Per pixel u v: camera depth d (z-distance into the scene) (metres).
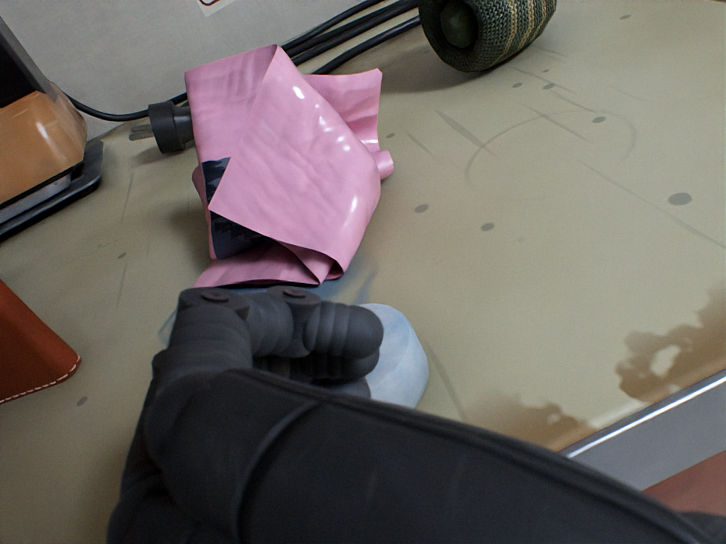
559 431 0.135
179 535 0.060
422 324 0.182
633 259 0.168
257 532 0.054
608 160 0.210
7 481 0.203
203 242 0.293
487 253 0.196
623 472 0.138
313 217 0.221
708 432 0.138
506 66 0.315
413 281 0.200
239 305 0.094
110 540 0.069
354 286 0.212
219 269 0.256
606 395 0.137
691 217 0.172
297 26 0.594
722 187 0.176
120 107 0.592
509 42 0.299
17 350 0.229
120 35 0.559
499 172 0.234
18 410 0.237
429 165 0.262
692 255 0.160
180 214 0.335
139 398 0.210
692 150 0.196
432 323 0.180
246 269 0.243
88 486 0.184
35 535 0.176
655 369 0.137
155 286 0.276
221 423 0.058
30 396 0.242
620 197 0.192
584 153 0.220
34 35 0.542
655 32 0.276
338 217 0.219
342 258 0.212
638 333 0.147
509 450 0.052
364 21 0.513
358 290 0.209
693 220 0.170
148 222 0.346
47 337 0.233
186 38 0.574
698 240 0.164
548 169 0.221
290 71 0.222
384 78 0.380
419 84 0.346
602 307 0.158
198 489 0.057
